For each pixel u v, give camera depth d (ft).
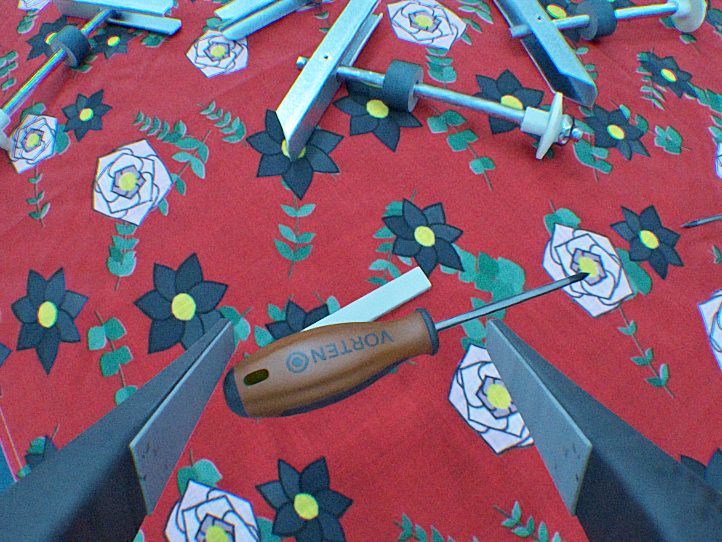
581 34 1.011
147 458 0.317
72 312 0.794
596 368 0.732
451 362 0.745
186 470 0.692
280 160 0.898
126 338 0.774
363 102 0.947
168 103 0.969
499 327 0.535
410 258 0.814
